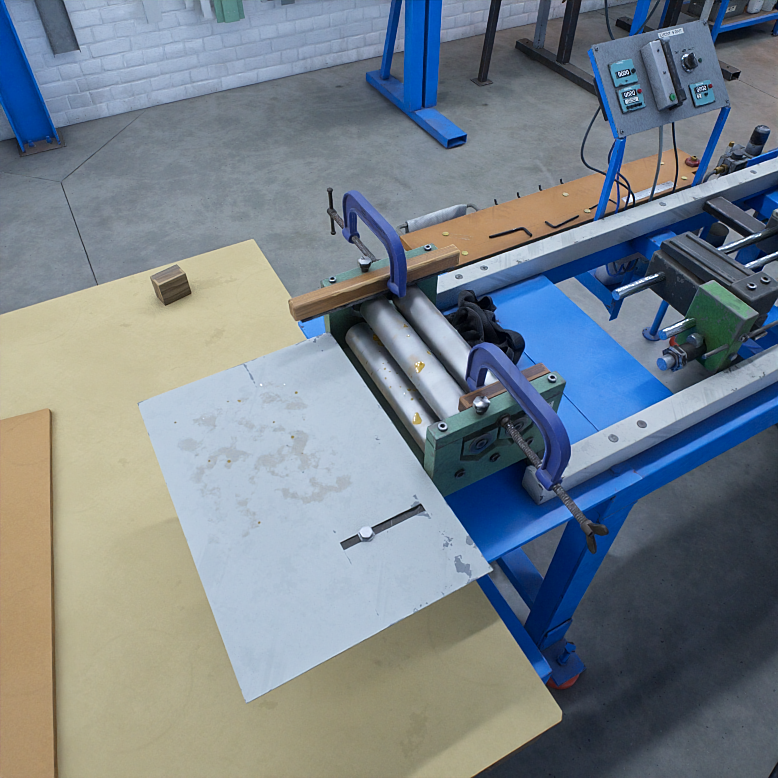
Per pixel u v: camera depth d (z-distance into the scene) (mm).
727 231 1908
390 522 834
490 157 3240
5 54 3031
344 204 1082
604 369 1179
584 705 1535
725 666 1594
